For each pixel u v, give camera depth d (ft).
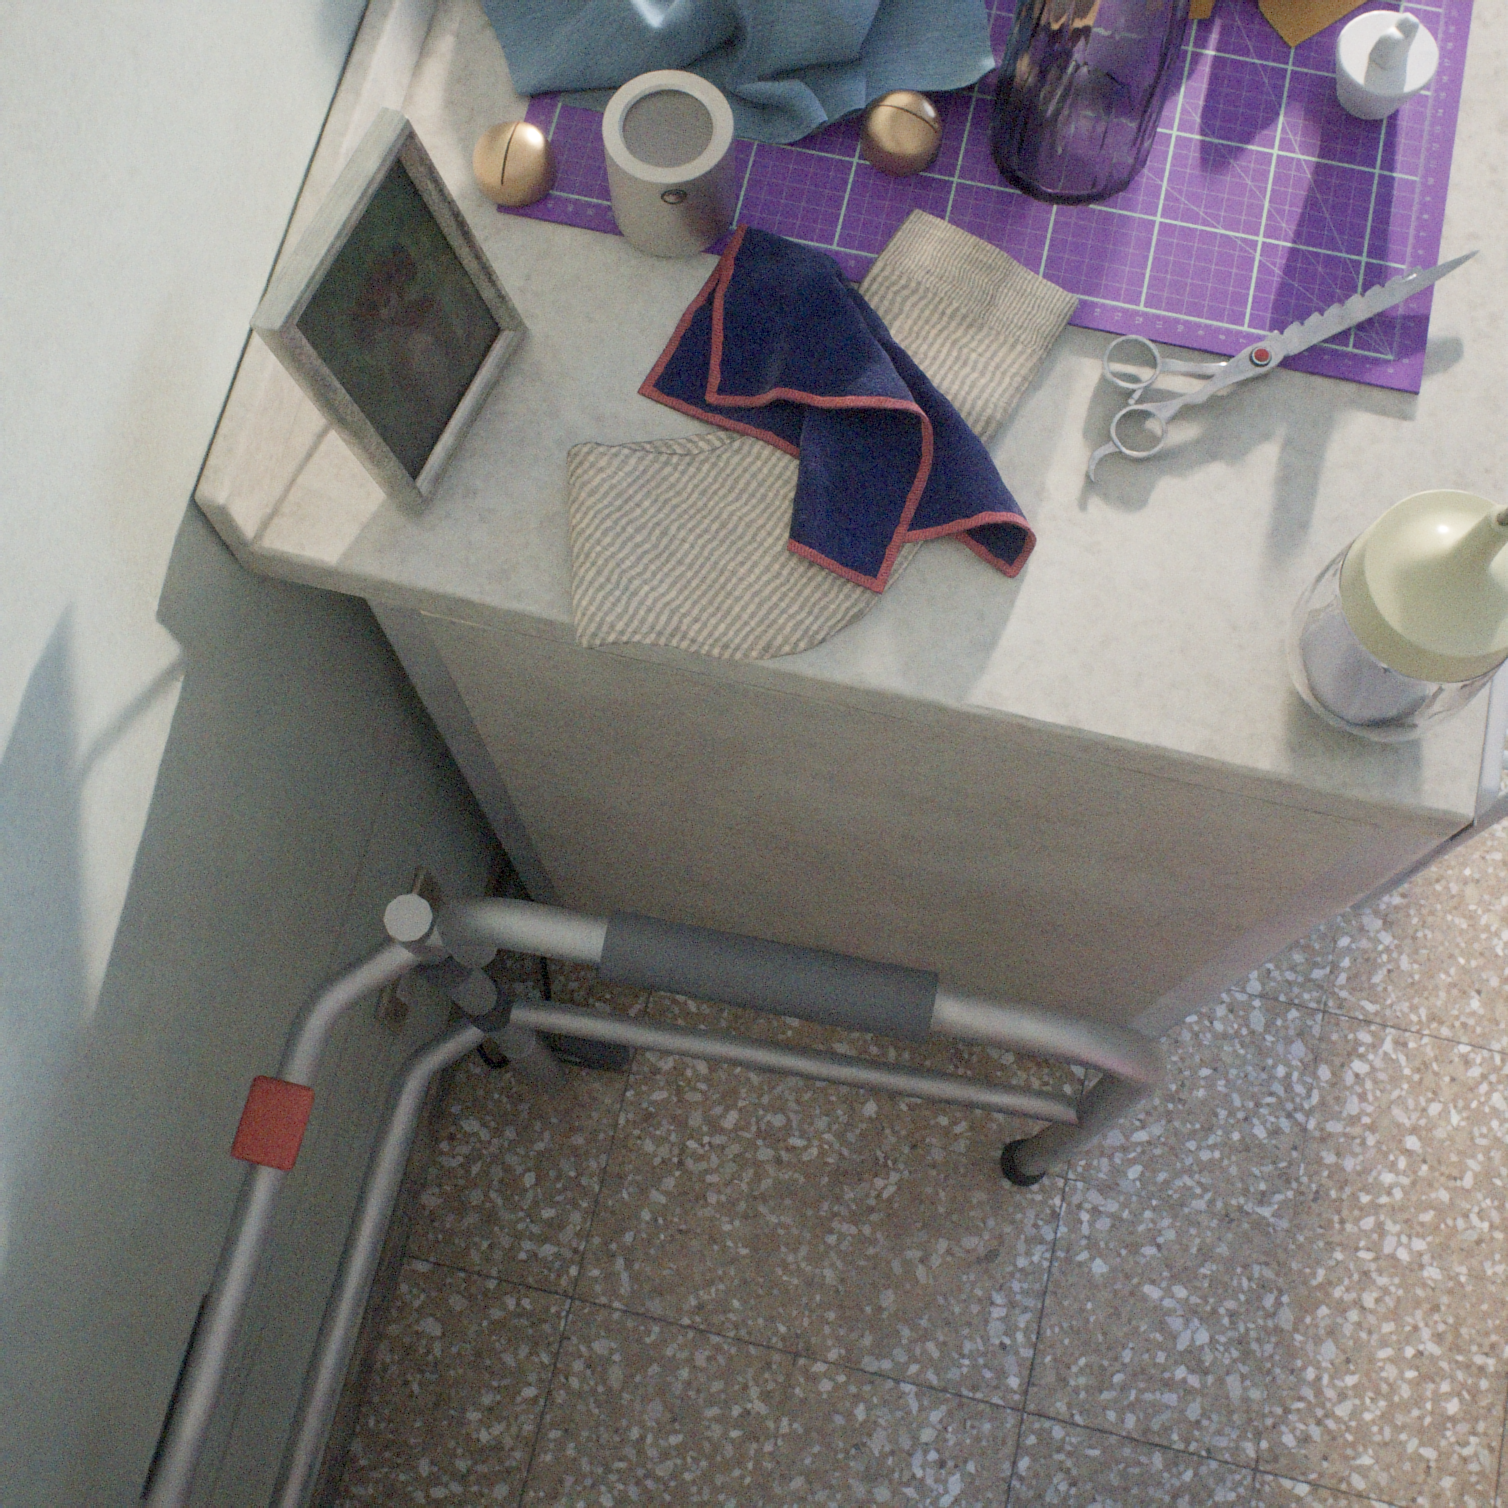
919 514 2.797
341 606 3.494
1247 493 2.834
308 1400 3.921
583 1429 5.223
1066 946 4.044
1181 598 2.785
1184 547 2.809
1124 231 2.958
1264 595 2.785
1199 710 2.733
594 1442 5.213
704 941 2.923
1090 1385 5.247
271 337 2.404
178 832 2.927
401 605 2.899
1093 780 2.907
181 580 2.715
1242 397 2.882
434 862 4.730
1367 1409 5.222
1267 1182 5.406
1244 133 3.009
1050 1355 5.271
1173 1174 5.415
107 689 2.546
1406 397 2.879
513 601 2.792
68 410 2.255
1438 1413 5.218
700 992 2.924
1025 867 3.499
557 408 2.885
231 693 3.022
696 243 2.921
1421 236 2.951
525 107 3.046
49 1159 2.711
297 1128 3.146
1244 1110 5.467
